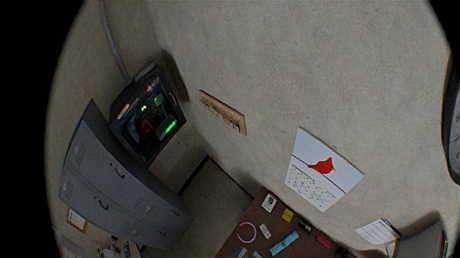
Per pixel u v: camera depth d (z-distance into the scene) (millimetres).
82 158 303
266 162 877
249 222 1076
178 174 1789
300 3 216
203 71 689
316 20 224
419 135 154
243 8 308
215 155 1817
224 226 1752
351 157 394
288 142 599
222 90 690
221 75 609
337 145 414
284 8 248
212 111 914
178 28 549
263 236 1016
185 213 1549
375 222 452
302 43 289
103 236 740
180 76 963
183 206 1705
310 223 1033
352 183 442
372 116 263
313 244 944
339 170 459
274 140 664
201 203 1915
